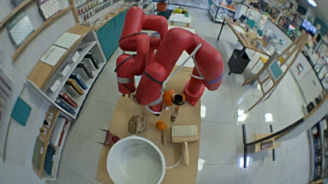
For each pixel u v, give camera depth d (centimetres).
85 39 151.6
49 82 100.1
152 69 32.4
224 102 163.4
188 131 56.6
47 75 71.6
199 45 31.0
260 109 155.3
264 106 158.7
